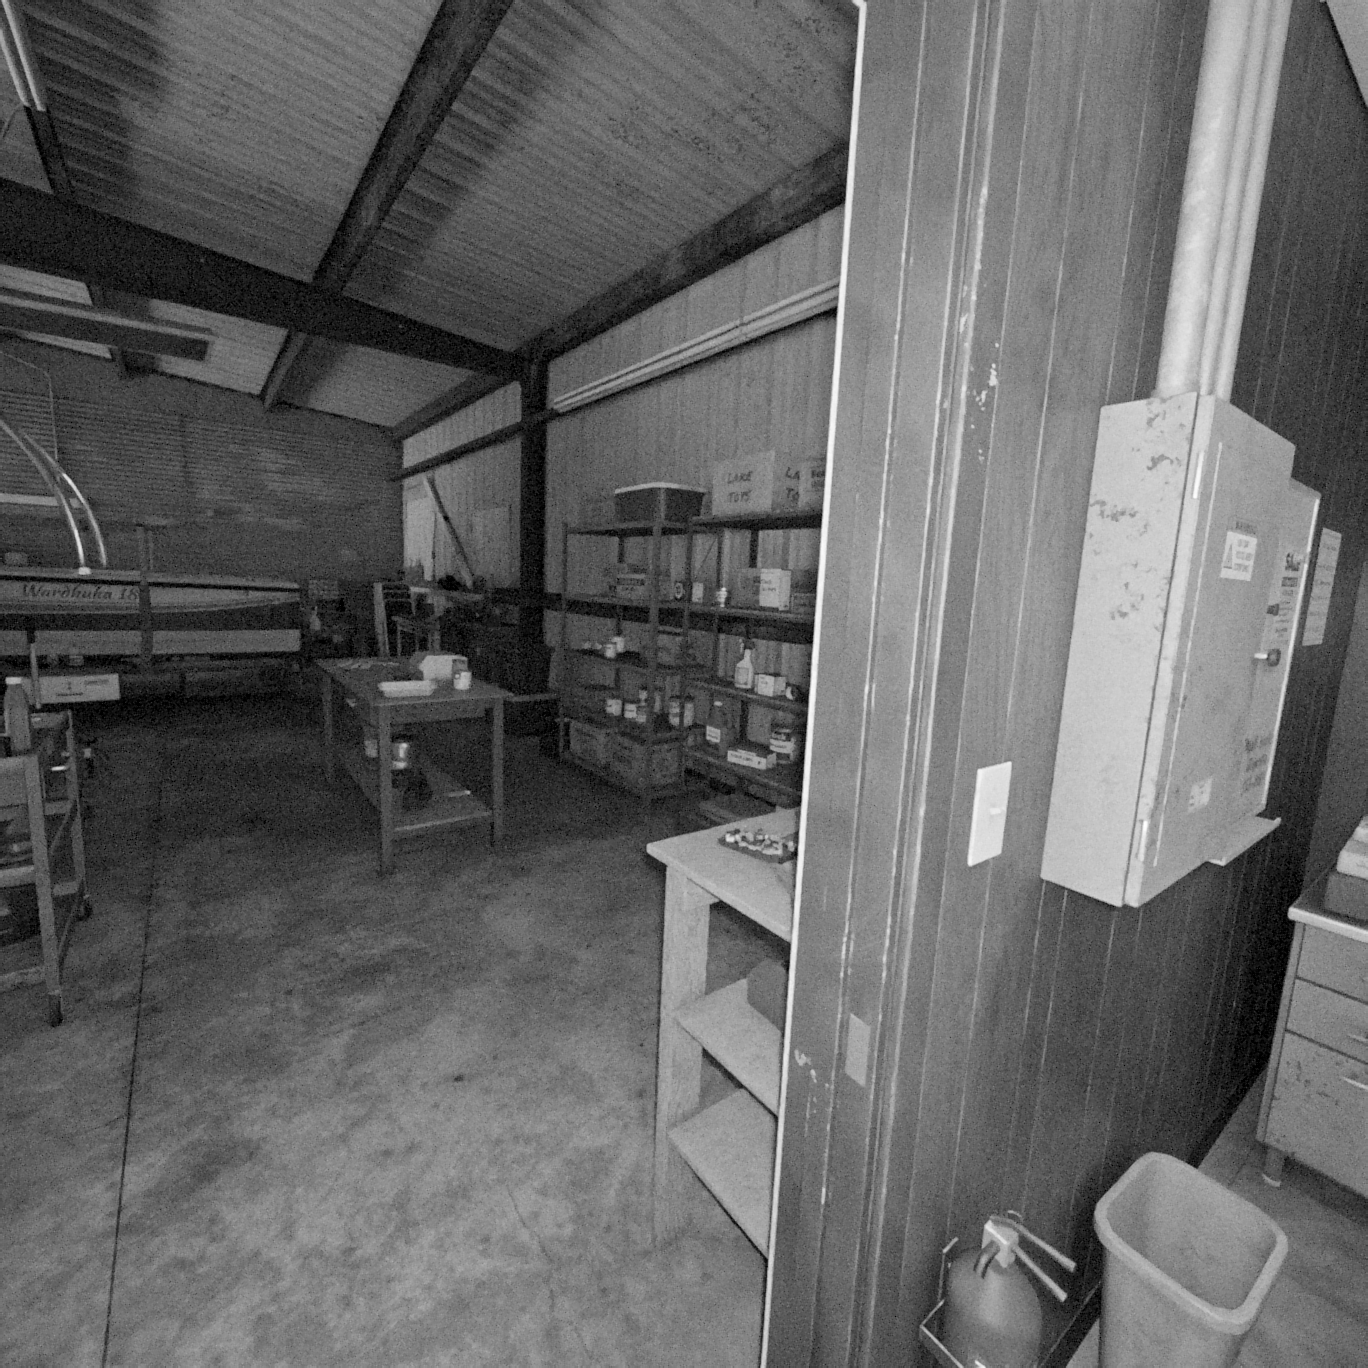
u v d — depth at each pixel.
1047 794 0.853
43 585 5.338
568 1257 1.412
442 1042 2.040
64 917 2.398
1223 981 1.596
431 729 6.043
